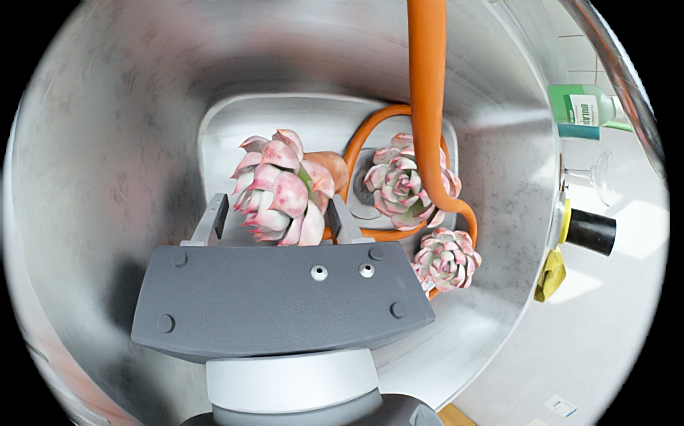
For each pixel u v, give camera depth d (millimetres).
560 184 222
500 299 224
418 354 195
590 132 114
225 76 113
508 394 399
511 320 189
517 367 421
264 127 171
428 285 297
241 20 59
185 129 117
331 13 66
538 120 134
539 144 147
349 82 161
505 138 195
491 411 440
